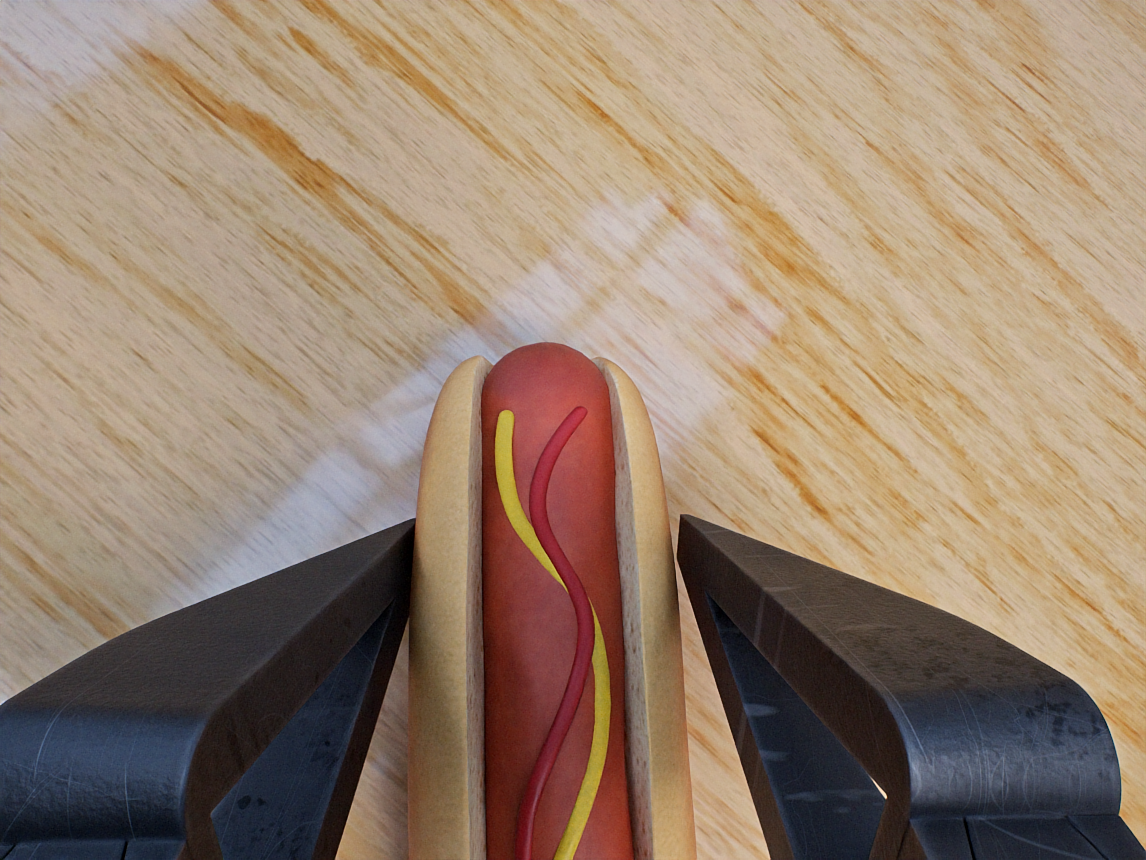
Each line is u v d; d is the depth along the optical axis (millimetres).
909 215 191
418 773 121
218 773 72
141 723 69
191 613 93
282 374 155
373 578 115
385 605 122
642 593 128
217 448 150
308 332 158
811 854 97
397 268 164
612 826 121
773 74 193
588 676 124
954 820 69
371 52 174
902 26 203
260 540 148
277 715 84
